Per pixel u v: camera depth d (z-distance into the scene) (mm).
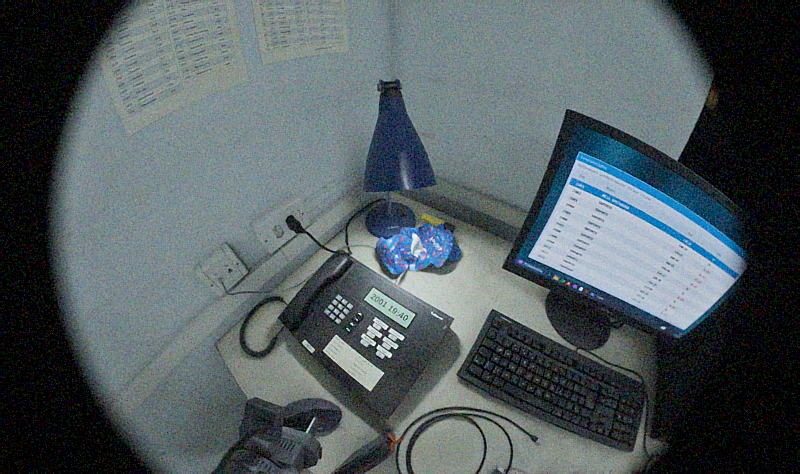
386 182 293
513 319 378
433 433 260
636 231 212
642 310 238
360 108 501
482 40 347
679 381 147
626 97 235
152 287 223
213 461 378
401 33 429
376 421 277
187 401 299
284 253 463
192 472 278
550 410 241
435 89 487
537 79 335
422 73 477
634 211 206
